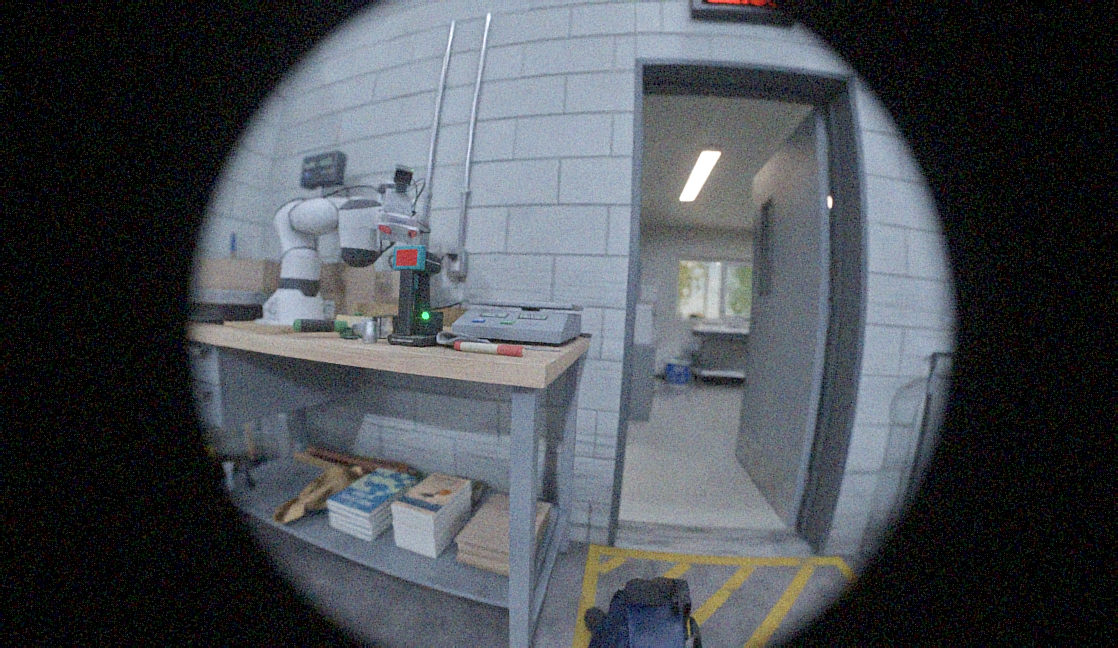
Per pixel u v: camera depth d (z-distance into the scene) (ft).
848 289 3.637
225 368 2.398
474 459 4.282
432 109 4.234
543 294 4.040
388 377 4.464
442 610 2.750
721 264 16.785
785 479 4.540
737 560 3.639
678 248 16.705
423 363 1.744
